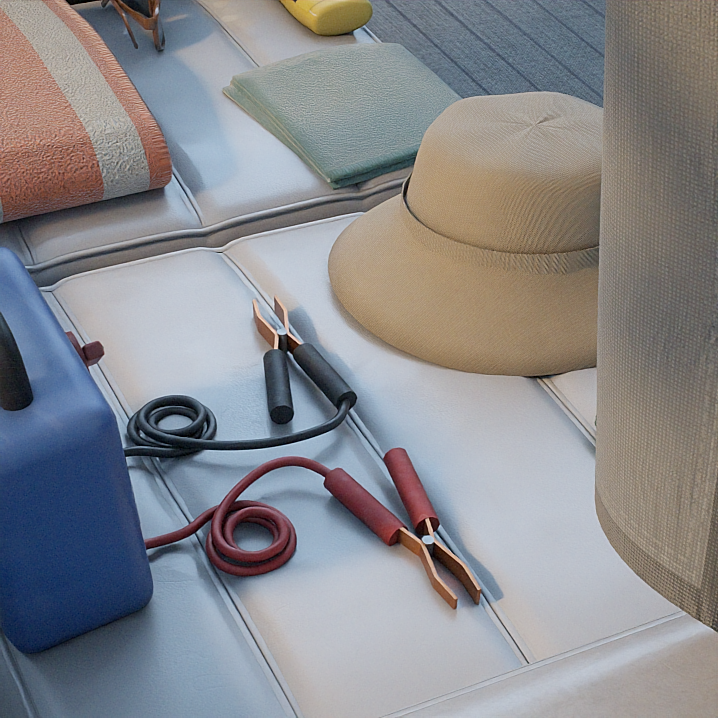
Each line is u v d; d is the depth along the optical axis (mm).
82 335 1299
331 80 1596
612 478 689
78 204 1427
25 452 938
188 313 1315
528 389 1244
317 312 1318
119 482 982
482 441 1197
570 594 1077
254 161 1504
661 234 606
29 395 957
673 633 748
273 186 1481
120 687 1011
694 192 588
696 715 707
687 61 563
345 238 1371
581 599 1074
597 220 1270
